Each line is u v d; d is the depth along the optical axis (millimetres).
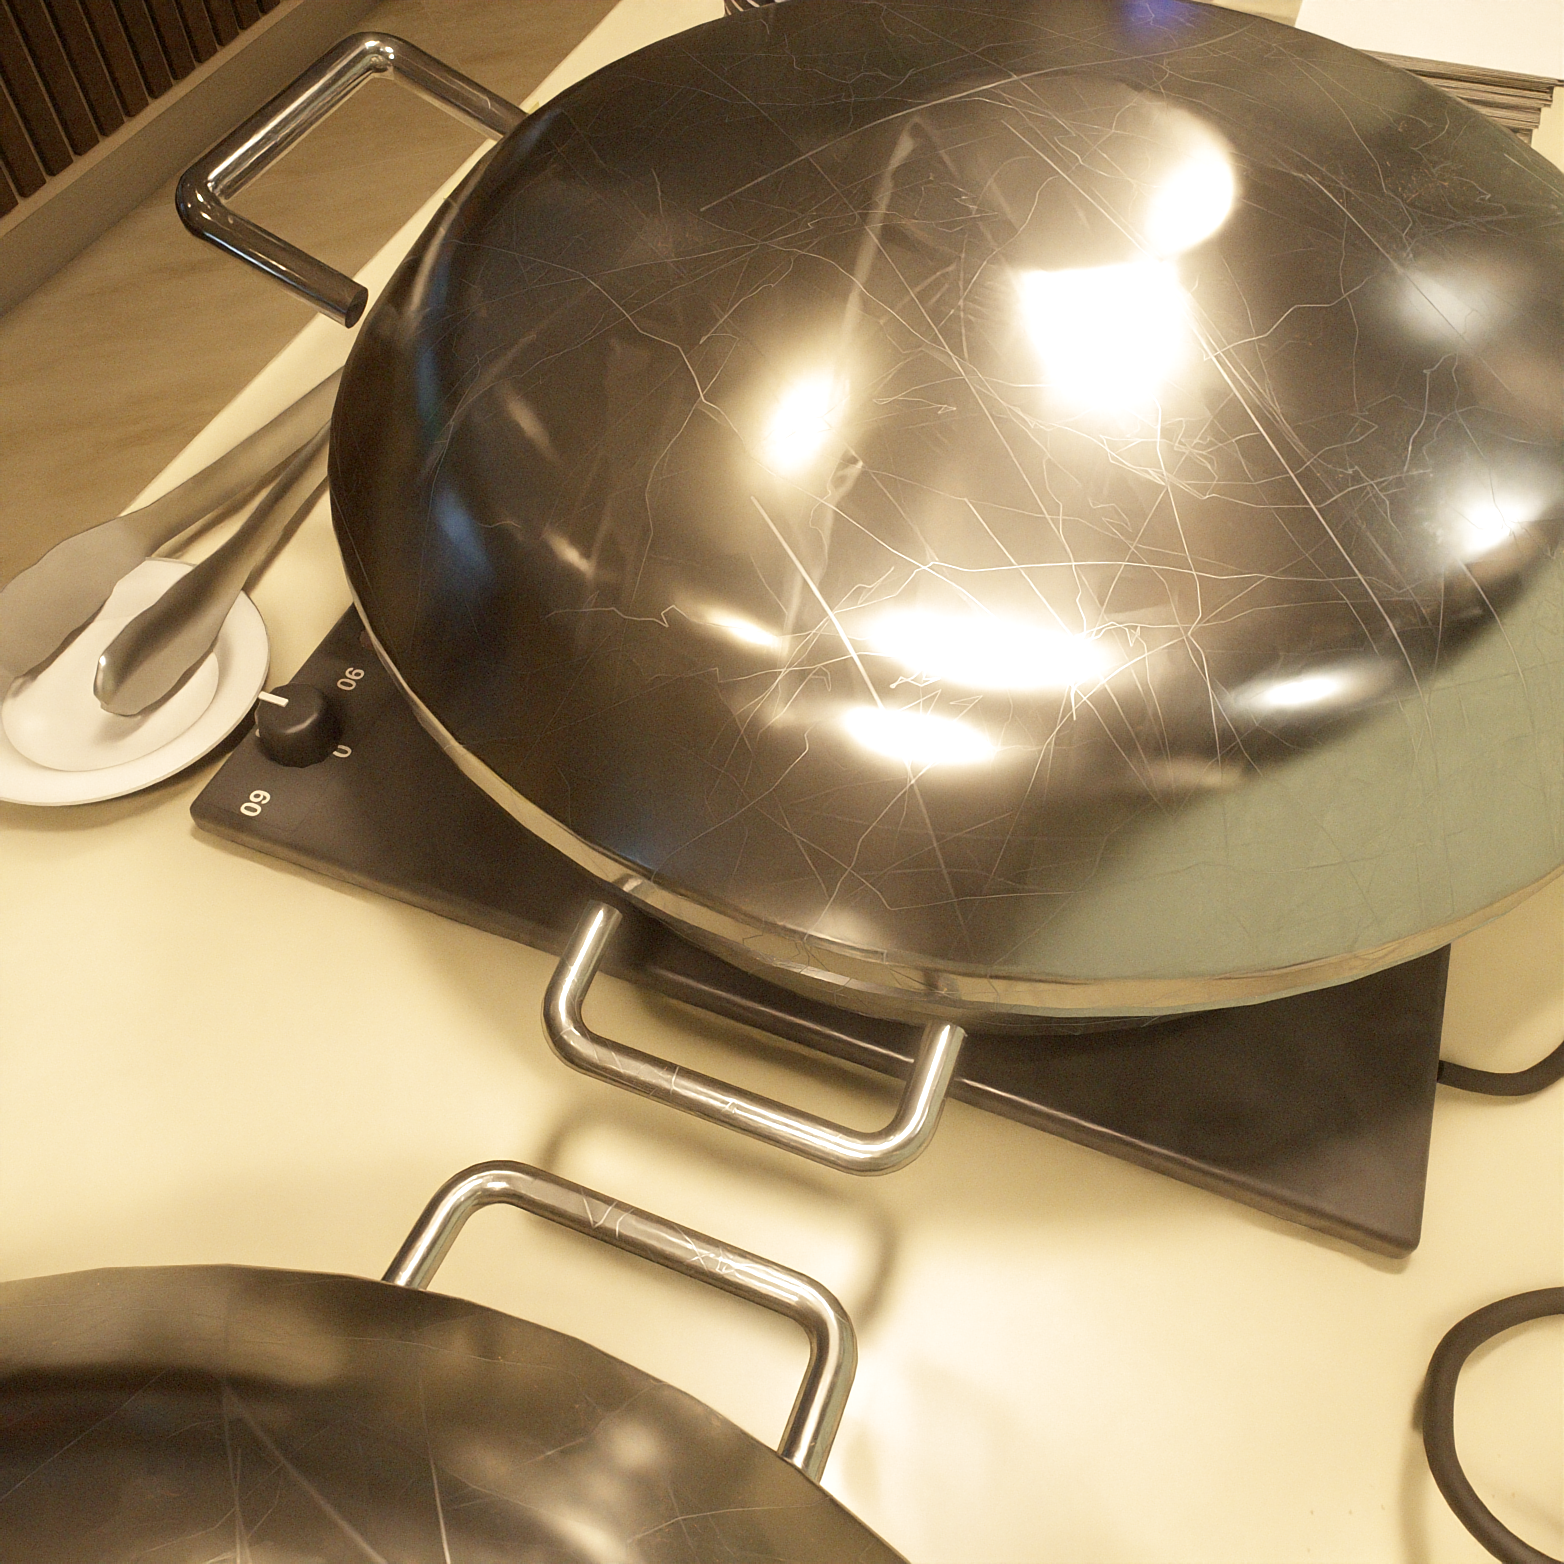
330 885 454
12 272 2009
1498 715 301
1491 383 333
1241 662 290
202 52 2188
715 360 333
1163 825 289
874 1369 366
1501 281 356
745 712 297
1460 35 613
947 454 312
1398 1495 349
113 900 451
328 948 440
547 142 406
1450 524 309
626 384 334
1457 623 299
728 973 415
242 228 411
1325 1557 341
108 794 455
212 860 460
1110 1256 384
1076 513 304
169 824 469
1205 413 317
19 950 439
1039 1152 401
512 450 331
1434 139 399
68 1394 213
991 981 300
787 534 306
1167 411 317
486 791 341
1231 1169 380
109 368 1948
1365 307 340
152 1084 413
